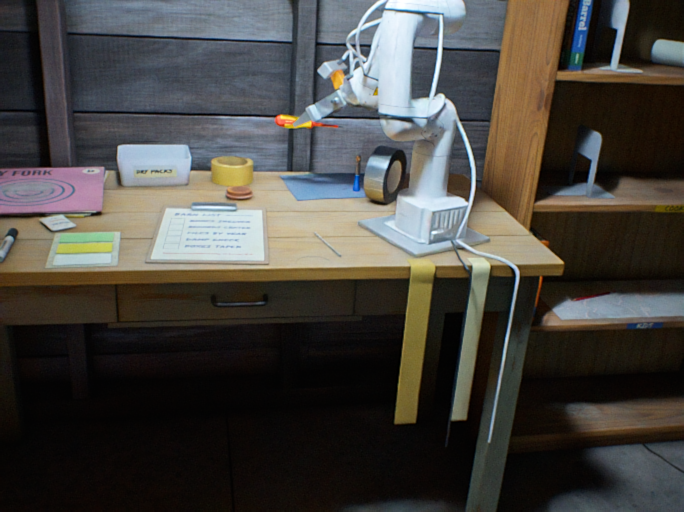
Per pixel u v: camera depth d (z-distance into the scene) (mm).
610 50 1983
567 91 2007
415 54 2005
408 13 1338
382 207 1737
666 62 1912
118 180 1798
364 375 2340
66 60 1805
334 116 2034
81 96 1890
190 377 2266
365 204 1749
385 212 1706
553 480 2034
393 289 1495
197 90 1938
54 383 2190
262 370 2313
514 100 1855
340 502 1901
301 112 1914
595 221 2187
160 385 2216
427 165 1497
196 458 2025
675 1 1961
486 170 2041
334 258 1438
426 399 2230
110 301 1394
